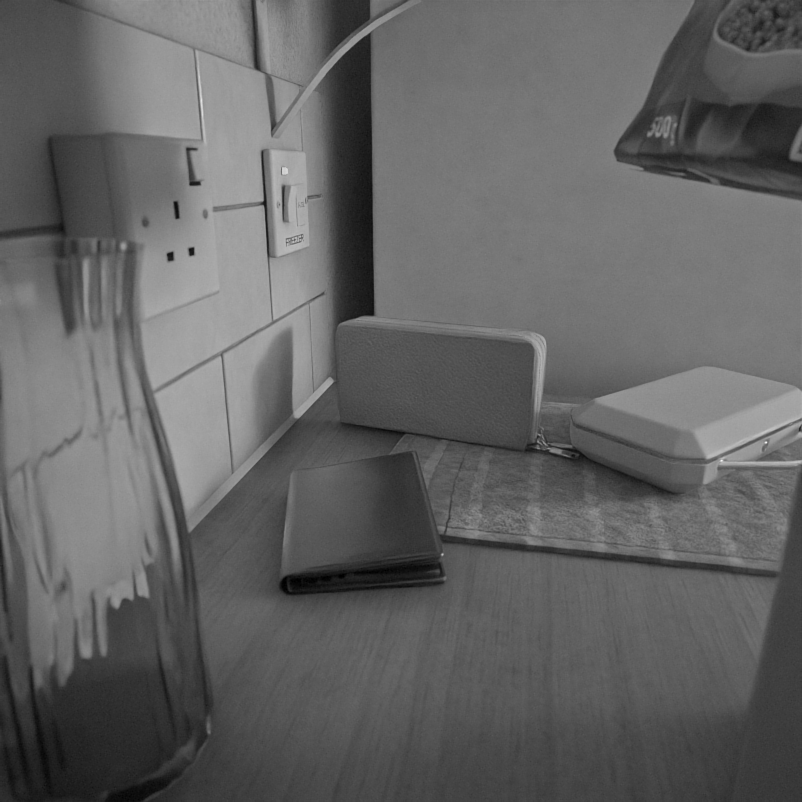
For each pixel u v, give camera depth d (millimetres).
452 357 553
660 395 537
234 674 317
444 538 431
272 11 556
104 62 334
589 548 415
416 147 699
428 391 572
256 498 487
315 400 692
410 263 740
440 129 689
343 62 762
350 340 587
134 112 362
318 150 668
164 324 405
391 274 748
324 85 701
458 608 365
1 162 274
